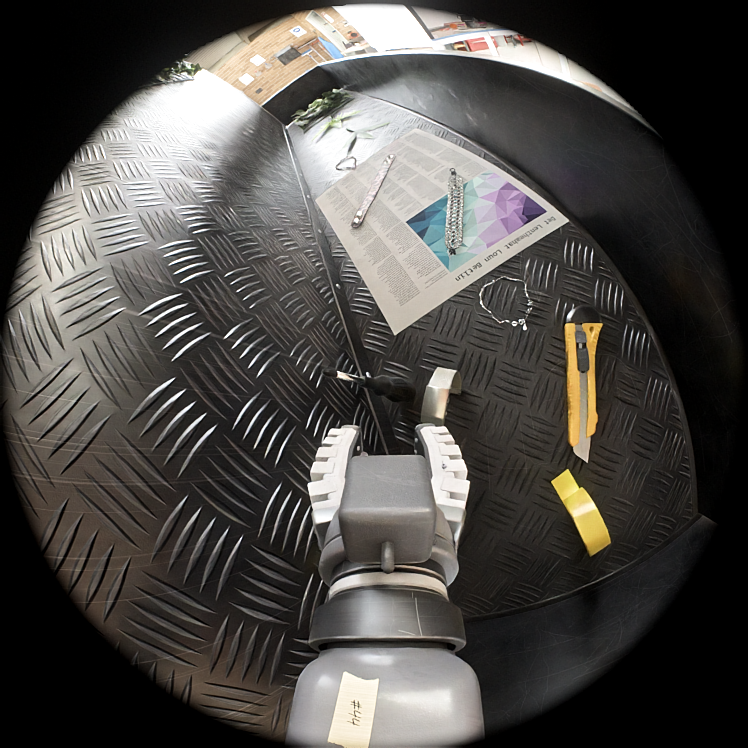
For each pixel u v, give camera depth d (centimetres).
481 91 15.7
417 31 38.6
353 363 31.1
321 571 7.1
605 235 17.5
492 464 25.0
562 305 22.9
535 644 11.8
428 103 29.9
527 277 25.3
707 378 8.1
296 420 18.8
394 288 34.2
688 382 11.5
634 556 13.0
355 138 46.9
